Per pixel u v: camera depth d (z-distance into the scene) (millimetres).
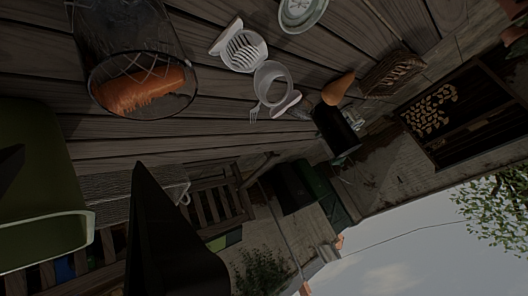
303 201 3756
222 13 313
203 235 1364
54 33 253
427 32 641
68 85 309
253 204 3828
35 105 300
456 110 4064
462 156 3829
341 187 5846
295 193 3761
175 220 82
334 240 4530
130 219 95
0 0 208
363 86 721
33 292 1944
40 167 259
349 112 849
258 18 346
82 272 976
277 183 3960
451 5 574
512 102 3279
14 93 290
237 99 518
